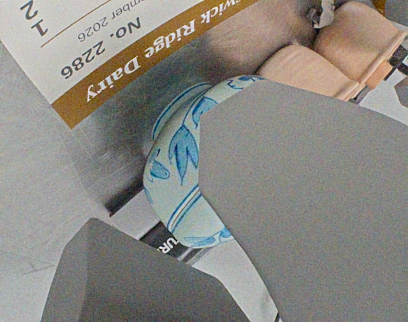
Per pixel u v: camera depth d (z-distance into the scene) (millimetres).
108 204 275
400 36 267
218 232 184
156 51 154
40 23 89
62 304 54
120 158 224
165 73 179
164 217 199
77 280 56
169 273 85
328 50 314
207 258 455
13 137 122
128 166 245
